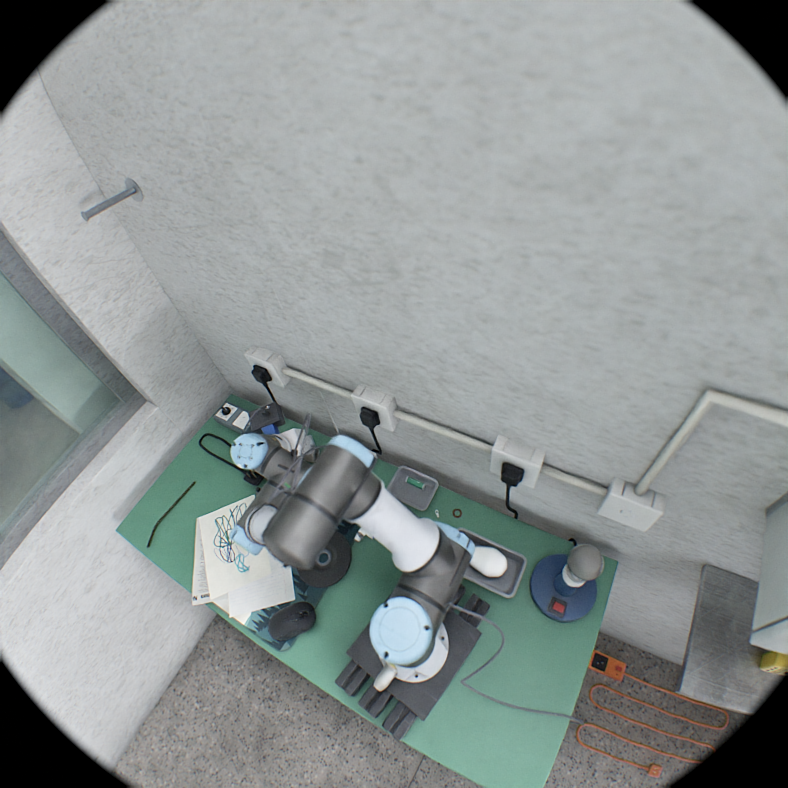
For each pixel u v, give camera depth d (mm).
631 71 276
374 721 702
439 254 504
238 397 1227
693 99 268
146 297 958
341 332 745
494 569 796
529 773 619
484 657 747
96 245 814
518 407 655
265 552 922
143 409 1084
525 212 410
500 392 649
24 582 850
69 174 718
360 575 872
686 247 353
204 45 426
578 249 411
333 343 787
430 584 620
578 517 827
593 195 363
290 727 1311
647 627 1123
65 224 745
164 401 1095
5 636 809
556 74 304
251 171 550
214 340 1076
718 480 548
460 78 341
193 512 1011
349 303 668
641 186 336
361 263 584
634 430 563
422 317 606
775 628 396
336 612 831
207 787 1195
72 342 875
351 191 496
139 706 1301
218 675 1436
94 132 647
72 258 779
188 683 1425
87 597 1025
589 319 467
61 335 848
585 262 417
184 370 1124
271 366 928
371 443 1073
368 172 464
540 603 775
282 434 887
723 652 619
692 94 266
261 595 865
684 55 249
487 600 810
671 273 378
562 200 381
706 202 317
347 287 640
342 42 362
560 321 490
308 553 506
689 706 1177
